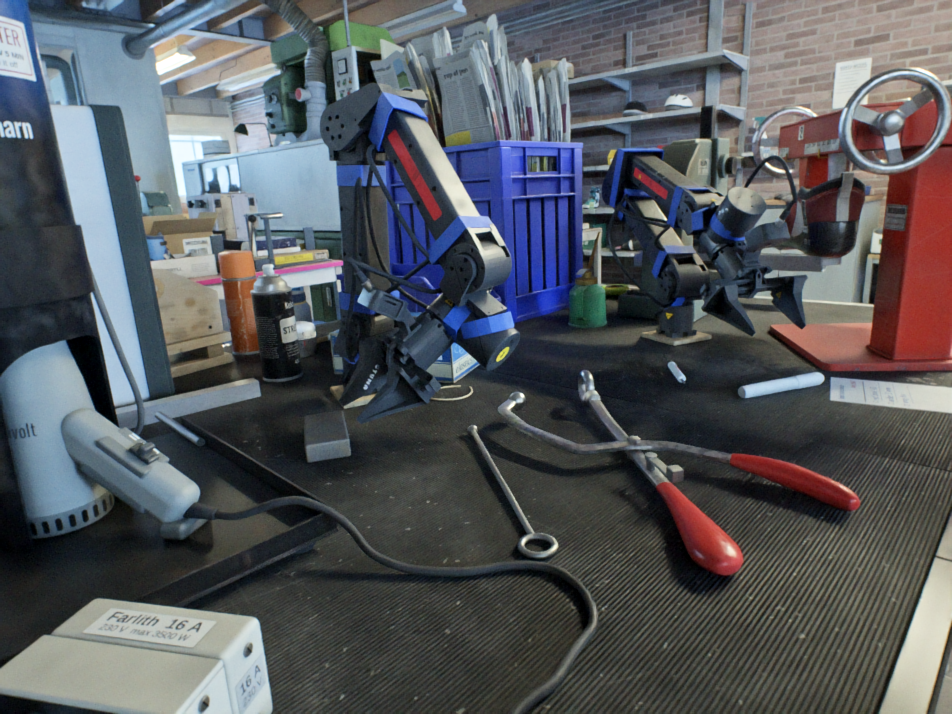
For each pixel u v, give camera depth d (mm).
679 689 359
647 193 1146
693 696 354
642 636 402
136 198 853
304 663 394
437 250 740
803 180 1048
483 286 727
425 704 358
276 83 4482
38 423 506
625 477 619
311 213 4140
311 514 547
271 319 982
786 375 908
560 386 911
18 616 431
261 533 520
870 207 4067
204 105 9865
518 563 476
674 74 5059
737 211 920
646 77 5229
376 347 787
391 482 635
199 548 503
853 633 396
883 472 603
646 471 604
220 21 5839
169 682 297
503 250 760
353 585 470
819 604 424
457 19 6158
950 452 639
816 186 957
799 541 497
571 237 1462
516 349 1134
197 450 703
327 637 416
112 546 513
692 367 970
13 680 304
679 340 1104
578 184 1437
